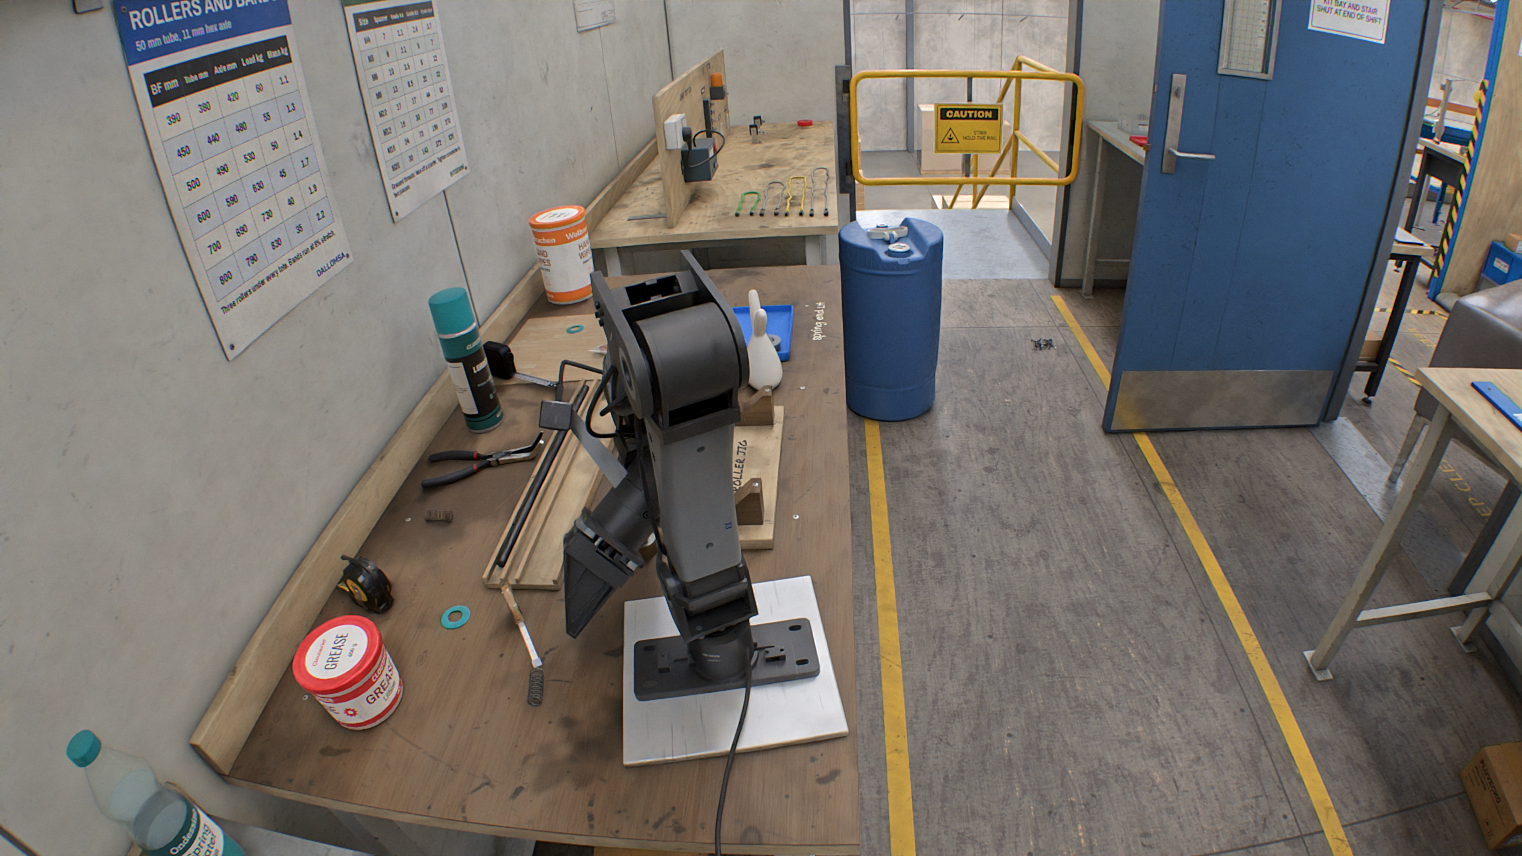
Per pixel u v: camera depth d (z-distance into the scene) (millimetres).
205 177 634
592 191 2030
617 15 2195
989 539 2127
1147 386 2406
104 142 488
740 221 1943
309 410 852
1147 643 1761
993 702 1663
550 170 1705
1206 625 1786
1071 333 3167
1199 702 1594
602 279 516
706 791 633
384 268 1025
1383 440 2393
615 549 731
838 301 1479
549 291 1546
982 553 2081
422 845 1015
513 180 1493
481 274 1361
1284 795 1354
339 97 870
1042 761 1519
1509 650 1467
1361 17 1630
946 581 2001
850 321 2488
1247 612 1805
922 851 1369
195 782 586
